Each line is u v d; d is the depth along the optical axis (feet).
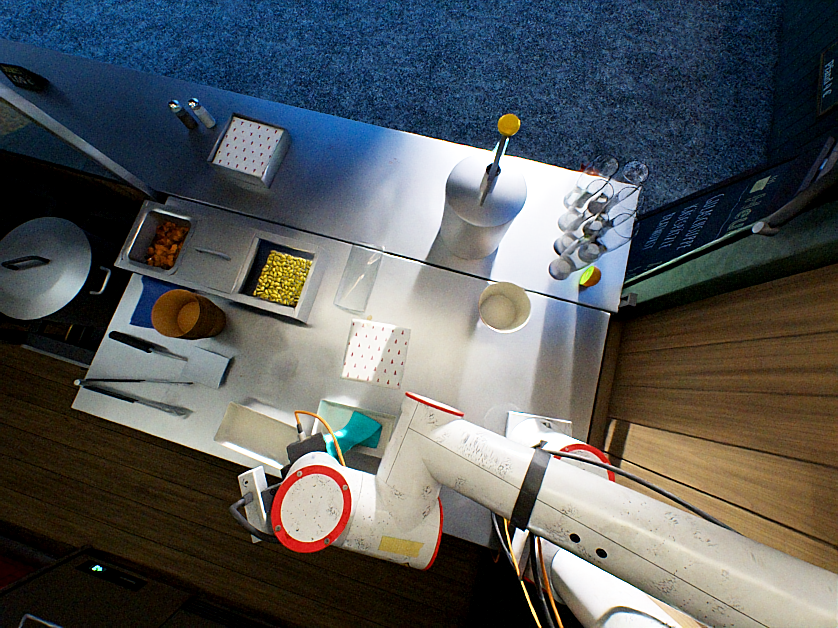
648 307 2.554
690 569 0.796
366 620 4.966
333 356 2.791
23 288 2.940
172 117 3.296
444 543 5.128
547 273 2.867
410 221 3.000
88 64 3.453
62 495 5.446
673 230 4.164
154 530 5.299
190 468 5.461
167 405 2.759
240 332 2.857
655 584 0.827
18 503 5.445
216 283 2.660
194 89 3.350
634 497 0.933
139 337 2.878
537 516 0.966
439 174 3.080
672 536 0.838
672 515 0.883
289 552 5.175
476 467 1.069
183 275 2.683
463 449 1.110
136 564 5.214
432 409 1.194
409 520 1.135
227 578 5.134
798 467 1.402
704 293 2.086
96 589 4.477
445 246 2.944
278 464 2.577
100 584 4.568
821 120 5.377
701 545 0.815
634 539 0.855
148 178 3.173
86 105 3.357
